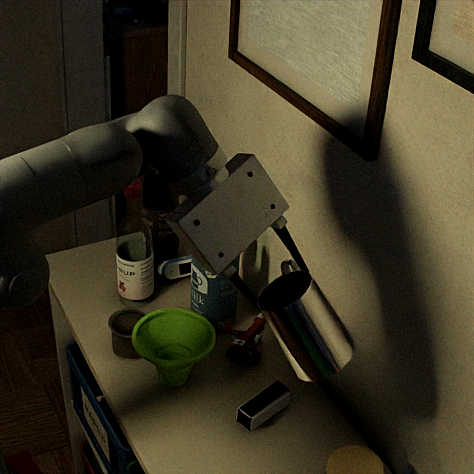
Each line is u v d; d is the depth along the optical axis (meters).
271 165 1.291
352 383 1.213
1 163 0.731
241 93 1.328
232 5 1.244
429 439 1.049
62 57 2.387
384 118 0.978
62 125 2.542
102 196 0.794
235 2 1.234
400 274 1.028
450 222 0.908
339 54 1.021
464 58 0.807
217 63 1.386
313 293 0.897
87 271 1.510
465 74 0.800
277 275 1.368
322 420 1.213
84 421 1.679
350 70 1.008
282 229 0.941
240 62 1.268
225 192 0.886
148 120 0.828
